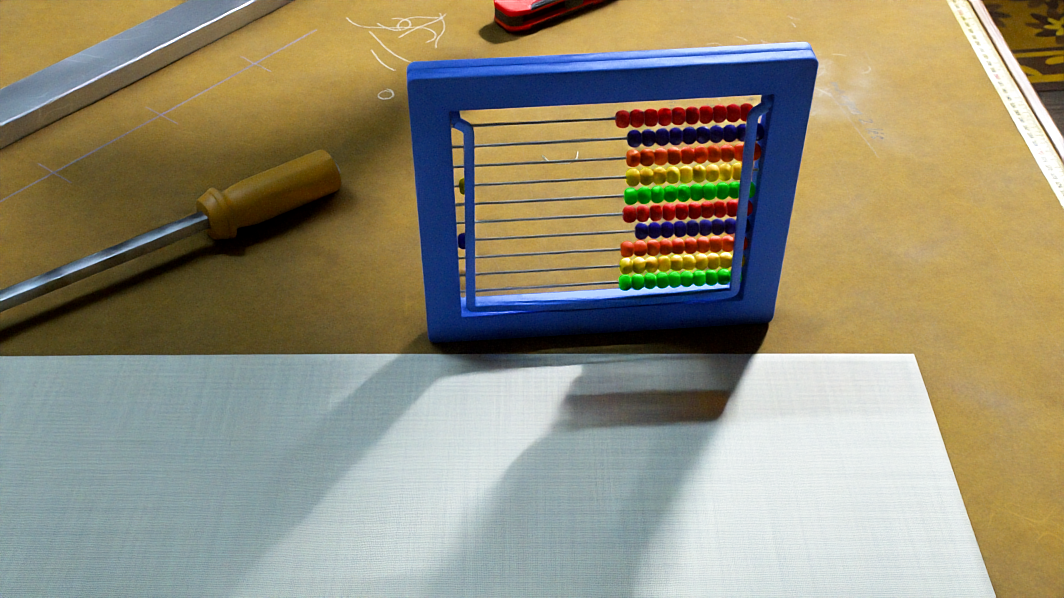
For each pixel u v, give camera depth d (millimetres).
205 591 630
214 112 951
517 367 746
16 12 1059
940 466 688
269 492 676
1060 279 804
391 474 684
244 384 736
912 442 701
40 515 666
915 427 709
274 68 997
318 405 722
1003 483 681
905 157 904
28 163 901
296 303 790
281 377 740
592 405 722
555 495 673
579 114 948
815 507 667
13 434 709
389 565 640
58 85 944
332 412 718
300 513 664
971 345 760
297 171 840
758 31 1037
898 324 774
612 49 1018
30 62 1001
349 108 955
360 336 768
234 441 703
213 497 674
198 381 738
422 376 740
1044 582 635
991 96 961
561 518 662
